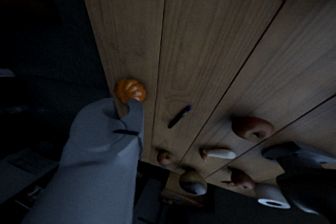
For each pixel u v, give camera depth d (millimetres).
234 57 169
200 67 193
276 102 194
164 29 172
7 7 699
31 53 1300
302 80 162
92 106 122
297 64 152
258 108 211
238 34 150
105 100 147
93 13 188
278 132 232
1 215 2040
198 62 189
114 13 178
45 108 2303
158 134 381
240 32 148
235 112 232
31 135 3612
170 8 154
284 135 233
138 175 2750
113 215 57
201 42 169
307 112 190
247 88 193
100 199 58
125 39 201
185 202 1025
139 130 95
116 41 208
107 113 135
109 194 62
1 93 2506
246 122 192
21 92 2133
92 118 102
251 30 144
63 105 1955
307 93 171
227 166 383
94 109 116
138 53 211
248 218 557
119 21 184
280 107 197
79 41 997
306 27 128
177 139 366
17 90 2127
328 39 129
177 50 187
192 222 1167
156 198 2627
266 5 127
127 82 216
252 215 542
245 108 219
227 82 196
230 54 168
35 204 56
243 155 318
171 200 1182
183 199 964
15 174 2821
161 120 325
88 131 87
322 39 131
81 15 842
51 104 2081
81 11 823
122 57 227
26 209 2038
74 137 80
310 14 122
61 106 2007
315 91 166
